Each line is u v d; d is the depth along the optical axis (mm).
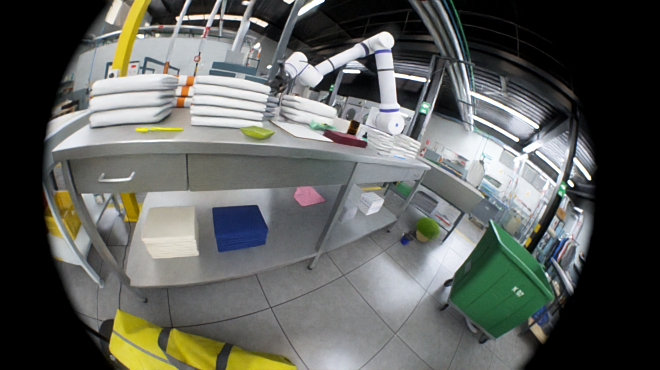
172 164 315
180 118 435
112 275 321
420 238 1757
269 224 1078
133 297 345
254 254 822
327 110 1069
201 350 255
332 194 1760
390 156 967
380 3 3964
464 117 4231
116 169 204
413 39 2549
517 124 2525
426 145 7463
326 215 1382
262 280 888
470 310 627
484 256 698
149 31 1685
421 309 892
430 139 7250
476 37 2610
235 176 445
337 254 1293
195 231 666
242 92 434
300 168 569
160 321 358
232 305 668
